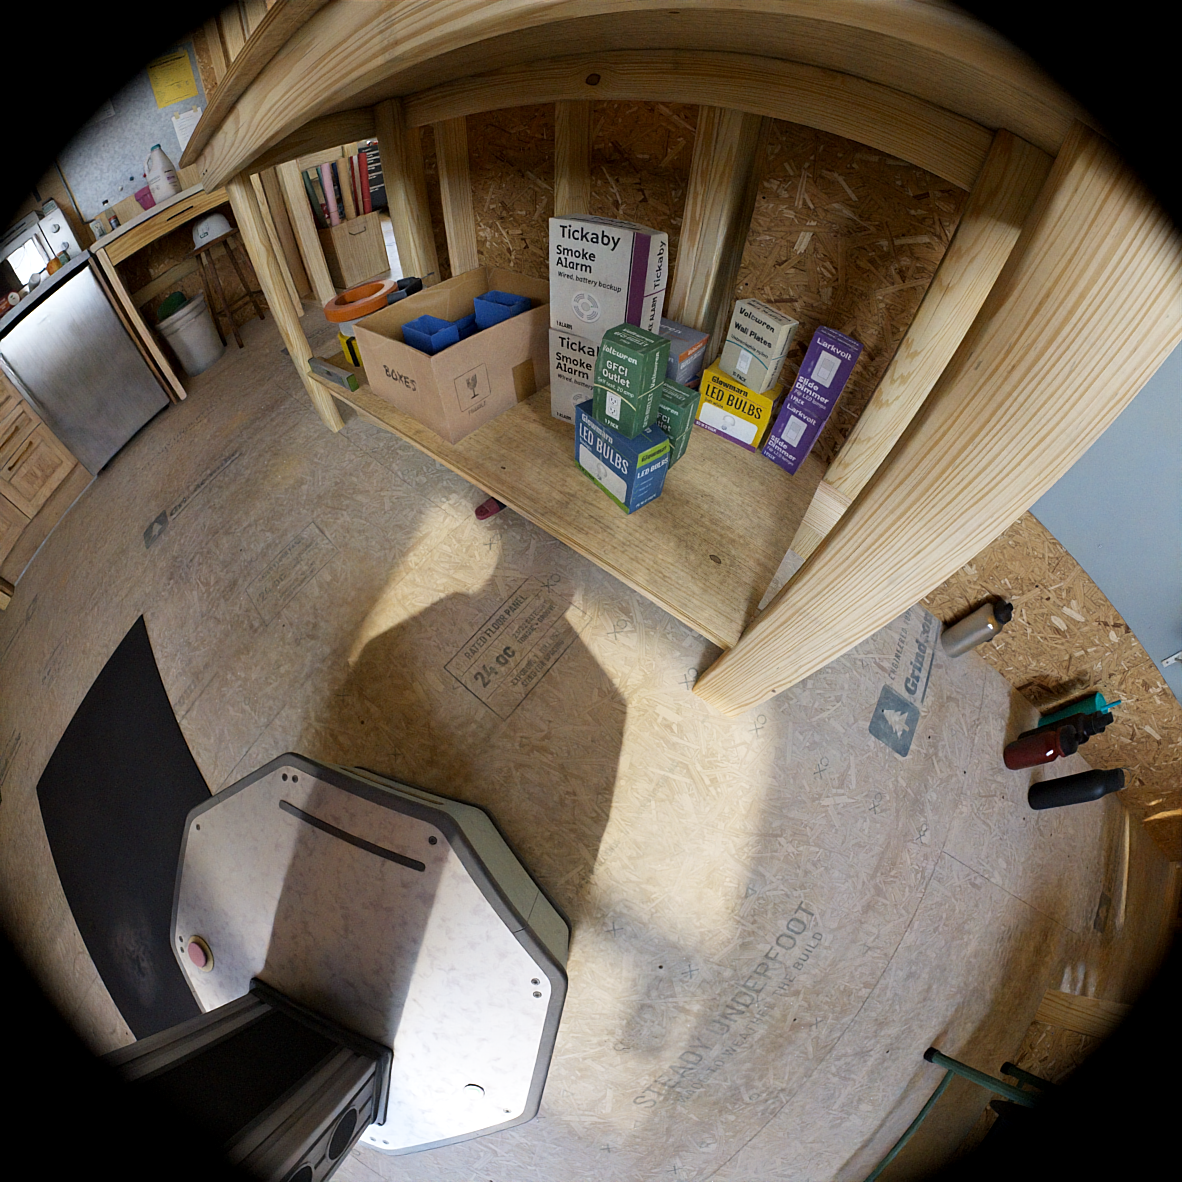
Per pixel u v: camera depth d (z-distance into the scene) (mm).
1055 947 292
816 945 438
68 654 551
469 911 285
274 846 285
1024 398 113
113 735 486
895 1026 315
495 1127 148
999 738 601
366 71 102
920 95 124
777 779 592
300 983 210
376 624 697
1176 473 163
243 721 576
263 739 566
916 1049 269
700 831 552
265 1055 110
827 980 399
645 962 442
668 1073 325
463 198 722
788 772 597
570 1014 390
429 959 254
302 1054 134
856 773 591
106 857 338
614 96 317
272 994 190
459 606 724
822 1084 272
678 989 415
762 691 509
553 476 590
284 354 1246
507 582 752
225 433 992
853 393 574
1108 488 283
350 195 1190
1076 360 79
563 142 472
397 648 677
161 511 823
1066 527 381
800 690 669
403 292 659
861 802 564
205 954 190
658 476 528
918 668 690
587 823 557
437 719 623
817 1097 256
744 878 511
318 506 829
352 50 84
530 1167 193
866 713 646
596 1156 216
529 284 660
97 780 420
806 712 649
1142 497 232
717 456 630
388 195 635
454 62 251
